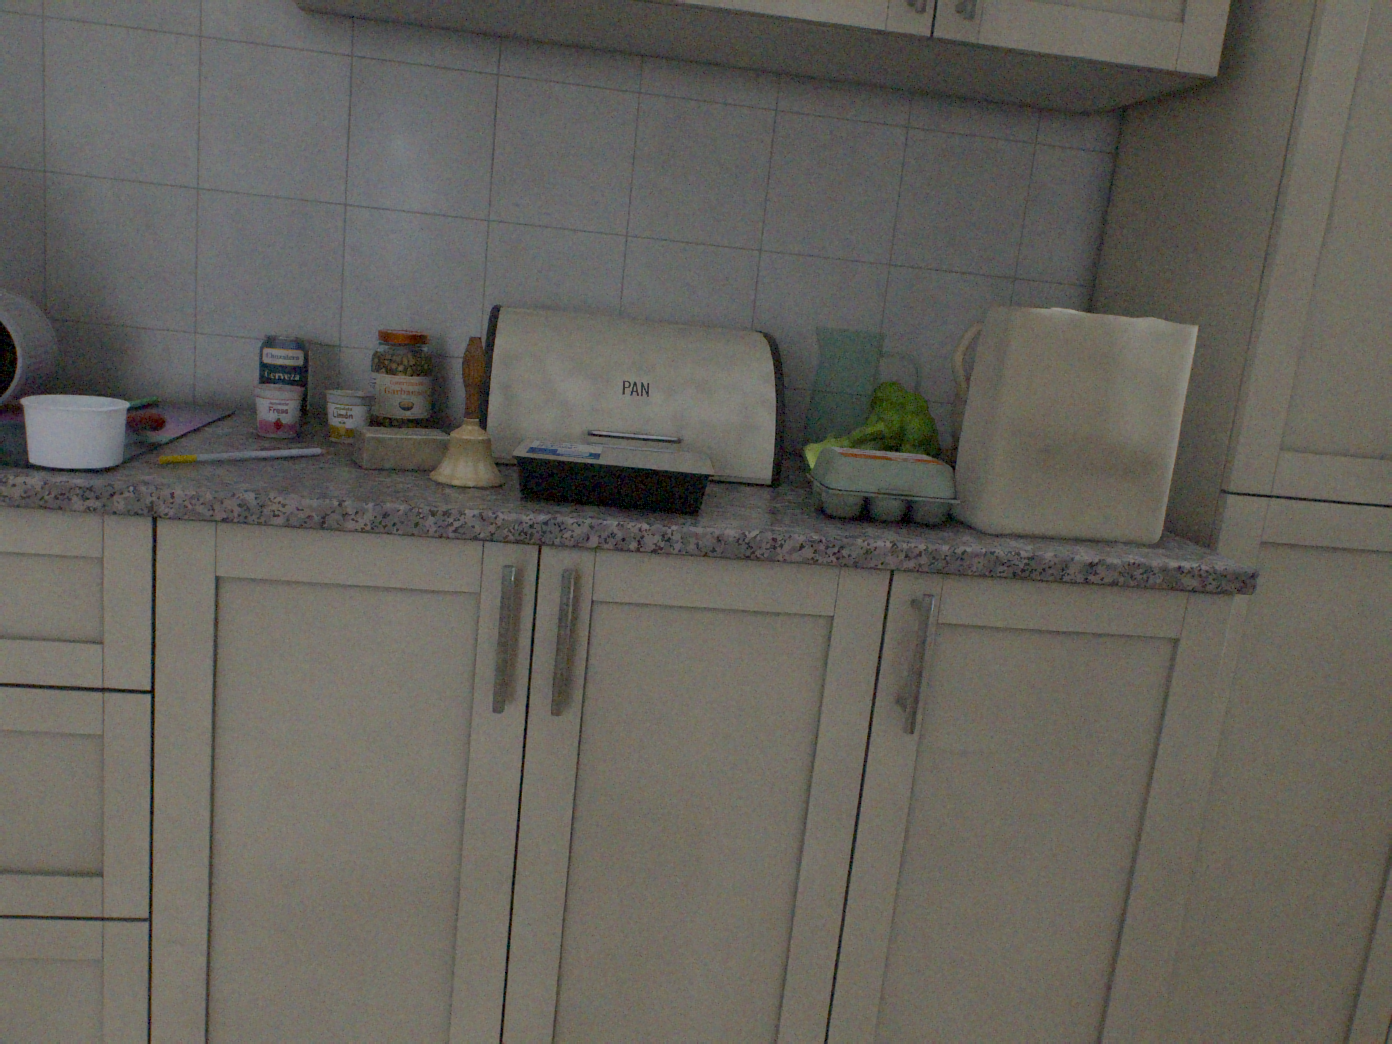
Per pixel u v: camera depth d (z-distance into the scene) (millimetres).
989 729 1247
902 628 1201
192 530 1091
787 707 1213
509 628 1107
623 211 1646
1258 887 1498
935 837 1266
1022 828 1278
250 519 1082
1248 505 1374
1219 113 1445
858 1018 1293
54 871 1152
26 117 1526
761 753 1220
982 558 1181
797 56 1501
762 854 1245
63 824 1143
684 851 1233
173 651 1113
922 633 1158
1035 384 1227
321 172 1585
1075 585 1215
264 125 1564
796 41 1414
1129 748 1273
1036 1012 1330
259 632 1127
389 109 1579
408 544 1119
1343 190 1315
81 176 1549
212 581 1103
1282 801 1475
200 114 1551
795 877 1256
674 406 1409
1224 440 1381
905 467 1253
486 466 1239
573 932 1236
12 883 1141
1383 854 1512
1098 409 1236
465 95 1588
